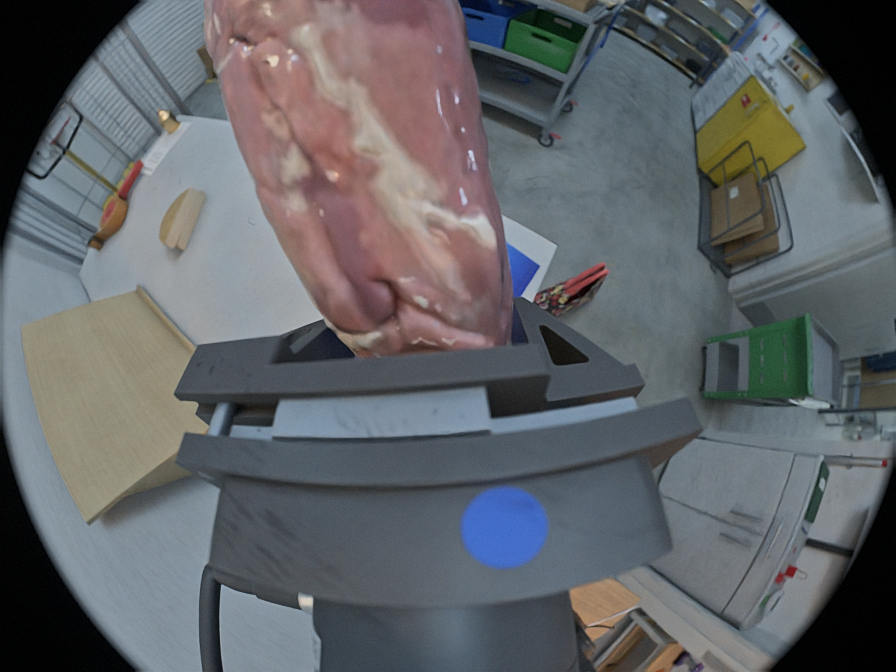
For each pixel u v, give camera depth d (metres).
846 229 0.417
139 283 0.402
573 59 0.911
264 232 0.439
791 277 0.888
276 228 0.059
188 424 0.283
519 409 0.058
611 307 1.320
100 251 0.400
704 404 1.285
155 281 0.407
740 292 1.331
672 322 1.340
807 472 0.388
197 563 0.190
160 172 0.448
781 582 0.278
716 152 1.302
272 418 0.056
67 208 0.525
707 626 0.361
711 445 0.938
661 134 1.622
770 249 1.024
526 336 0.090
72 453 0.111
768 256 1.078
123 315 0.319
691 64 1.802
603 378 0.075
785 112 0.650
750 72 0.730
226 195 0.446
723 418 1.282
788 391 0.658
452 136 0.051
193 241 0.427
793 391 0.630
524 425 0.051
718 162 1.358
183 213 0.389
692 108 1.818
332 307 0.067
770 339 0.808
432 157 0.051
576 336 0.088
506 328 0.087
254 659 0.118
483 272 0.066
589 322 1.299
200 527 0.249
